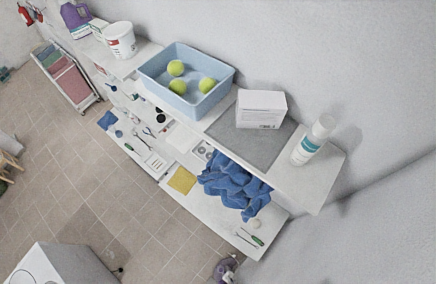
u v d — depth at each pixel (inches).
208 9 21.84
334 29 14.93
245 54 24.09
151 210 88.28
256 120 24.35
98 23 30.99
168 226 85.27
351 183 28.25
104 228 82.99
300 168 23.67
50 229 80.07
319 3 14.02
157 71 29.27
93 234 81.23
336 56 16.71
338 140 24.25
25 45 133.46
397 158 19.29
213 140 25.20
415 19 9.85
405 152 18.00
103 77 57.43
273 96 23.06
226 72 26.93
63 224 81.98
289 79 22.68
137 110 51.33
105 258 76.64
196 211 55.02
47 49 95.25
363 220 21.51
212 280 74.68
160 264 77.33
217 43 25.55
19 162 95.88
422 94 13.04
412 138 16.36
